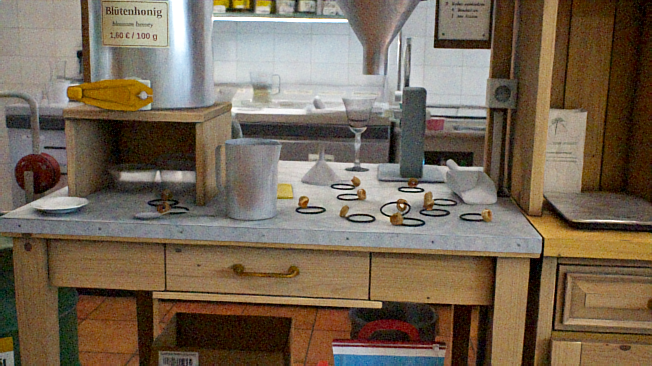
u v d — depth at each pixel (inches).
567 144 67.62
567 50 69.83
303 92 153.71
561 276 54.78
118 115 59.89
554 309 55.59
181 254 57.14
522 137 63.79
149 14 58.97
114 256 57.57
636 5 68.55
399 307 84.70
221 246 56.79
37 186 71.83
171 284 57.66
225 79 155.47
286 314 129.81
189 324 87.08
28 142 130.11
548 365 55.25
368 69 58.26
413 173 74.14
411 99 72.79
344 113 125.91
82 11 69.57
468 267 55.69
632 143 69.98
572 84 70.28
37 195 72.68
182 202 62.55
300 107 146.34
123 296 137.10
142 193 65.83
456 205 63.70
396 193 68.26
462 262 55.65
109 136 68.90
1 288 67.17
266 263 56.78
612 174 71.59
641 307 54.48
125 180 71.67
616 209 59.11
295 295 57.09
